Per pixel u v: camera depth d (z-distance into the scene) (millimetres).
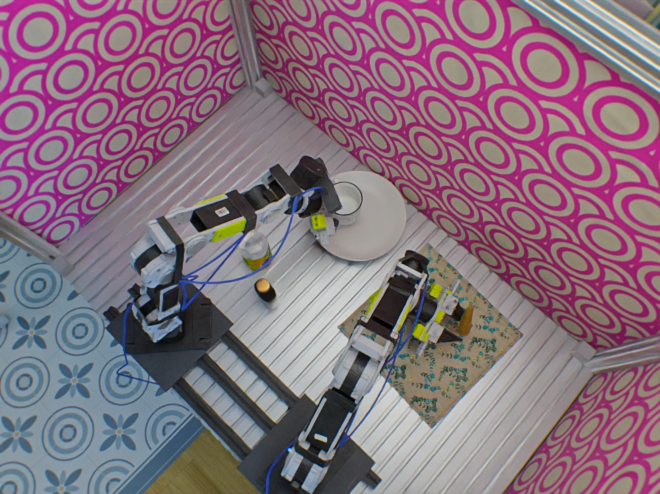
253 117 1558
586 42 655
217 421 1267
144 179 1498
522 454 1271
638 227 888
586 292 1153
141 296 1164
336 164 1510
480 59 867
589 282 1116
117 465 1957
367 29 1027
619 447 948
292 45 1292
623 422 1007
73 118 1166
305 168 1094
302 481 1060
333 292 1395
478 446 1288
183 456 1967
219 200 1033
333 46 1161
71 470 1952
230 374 1331
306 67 1324
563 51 739
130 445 1978
